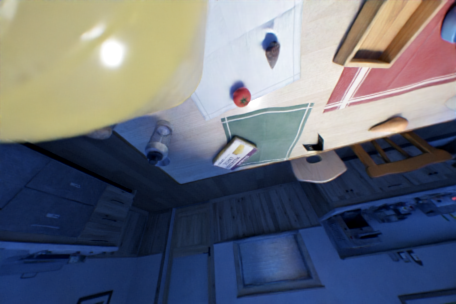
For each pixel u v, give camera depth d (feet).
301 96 1.452
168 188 7.763
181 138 1.719
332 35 1.057
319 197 6.808
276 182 8.963
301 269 6.745
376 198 5.695
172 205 9.965
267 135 1.866
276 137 1.922
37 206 3.873
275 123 1.710
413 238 6.054
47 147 4.445
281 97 1.433
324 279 5.996
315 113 1.663
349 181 6.421
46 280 4.930
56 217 4.189
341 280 5.846
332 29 1.027
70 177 4.775
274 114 1.596
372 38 1.074
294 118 1.683
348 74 1.320
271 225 7.849
